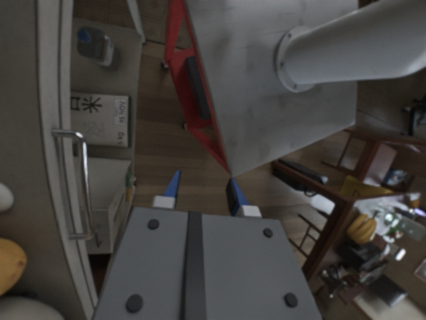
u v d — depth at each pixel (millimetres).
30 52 123
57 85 176
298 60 253
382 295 2252
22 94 131
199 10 224
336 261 894
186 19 249
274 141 348
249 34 257
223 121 297
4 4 107
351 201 711
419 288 2339
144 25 778
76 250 229
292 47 261
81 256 263
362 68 177
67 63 183
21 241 174
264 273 73
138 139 969
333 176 1711
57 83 175
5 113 131
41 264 192
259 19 253
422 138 2287
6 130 135
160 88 911
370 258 709
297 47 250
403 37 126
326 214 1829
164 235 79
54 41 141
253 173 1331
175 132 1025
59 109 185
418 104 1708
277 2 251
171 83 920
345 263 950
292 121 345
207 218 93
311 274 851
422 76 1712
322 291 2881
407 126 1965
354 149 1681
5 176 147
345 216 725
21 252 157
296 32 270
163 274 64
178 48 867
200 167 1163
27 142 145
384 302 2307
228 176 1264
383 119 1697
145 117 940
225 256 77
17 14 111
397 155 1547
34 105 137
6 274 137
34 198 164
